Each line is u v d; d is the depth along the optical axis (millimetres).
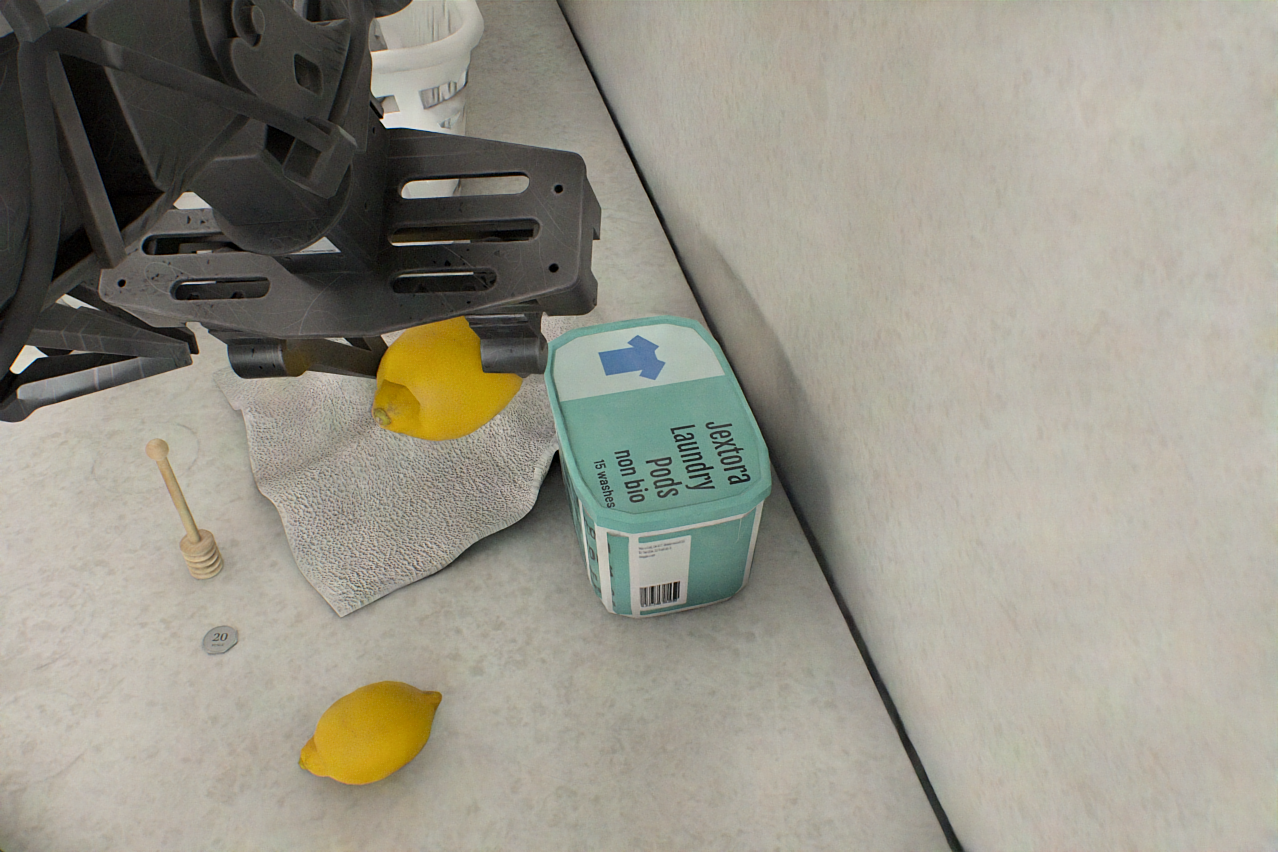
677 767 607
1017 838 511
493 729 624
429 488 752
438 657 659
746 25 694
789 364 722
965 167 455
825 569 720
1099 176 369
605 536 623
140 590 696
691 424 660
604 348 712
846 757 611
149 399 826
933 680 577
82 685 646
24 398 428
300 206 290
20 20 170
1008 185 425
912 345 534
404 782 601
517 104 1156
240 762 610
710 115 805
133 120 202
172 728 625
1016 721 493
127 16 202
